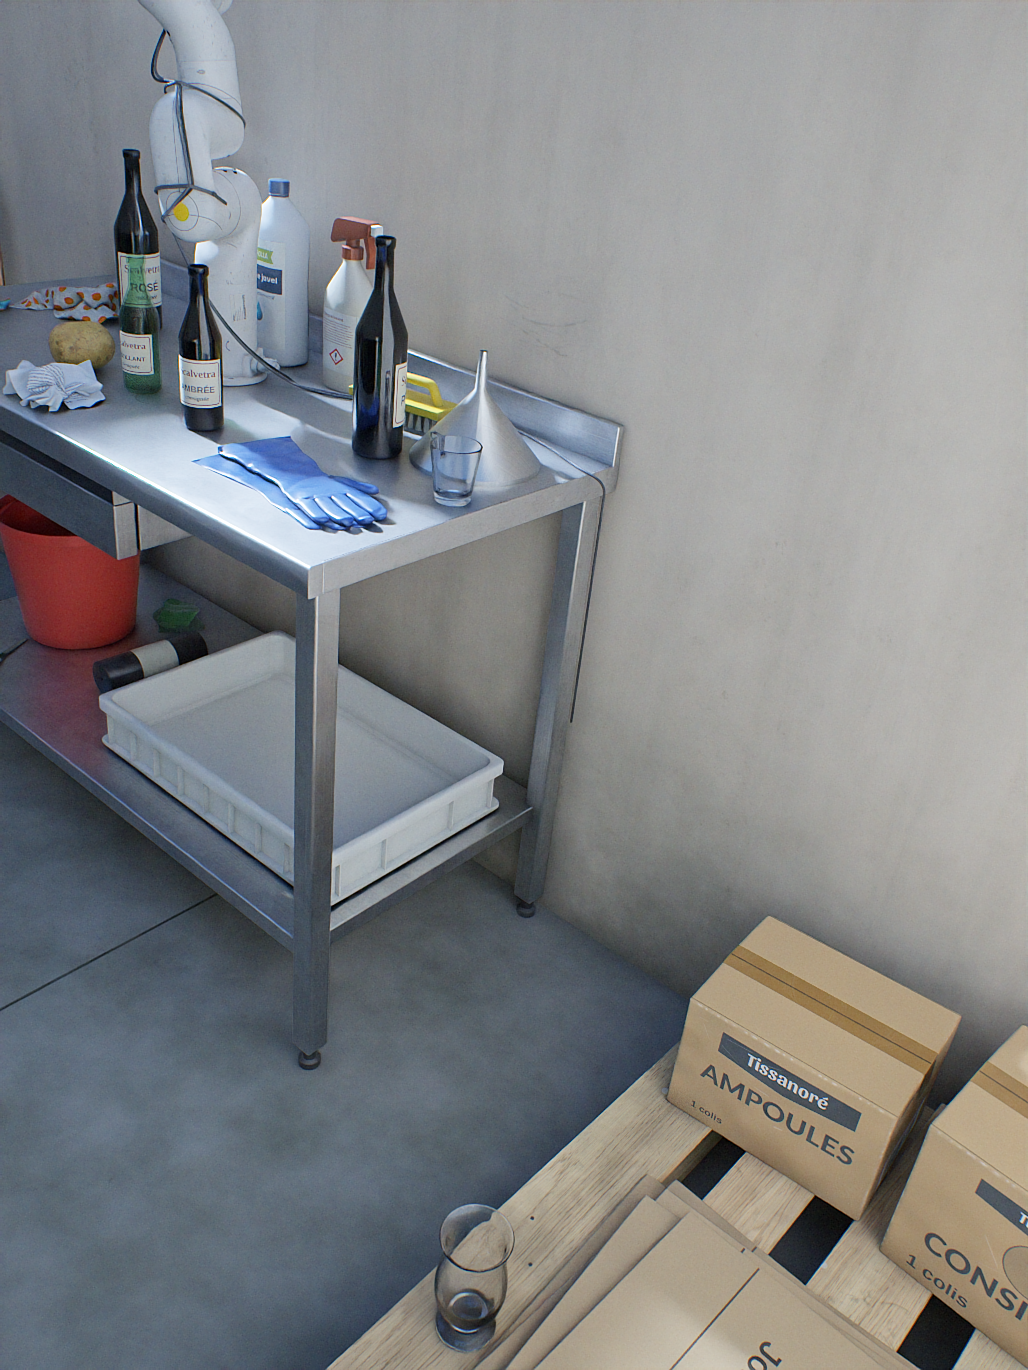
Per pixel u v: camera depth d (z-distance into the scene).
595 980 2.109
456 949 2.139
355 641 2.379
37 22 2.401
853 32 1.384
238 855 1.913
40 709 2.208
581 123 1.659
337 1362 1.347
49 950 2.036
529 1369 1.326
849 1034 1.585
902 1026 1.608
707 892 1.976
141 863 2.250
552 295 1.787
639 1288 1.412
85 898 2.153
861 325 1.491
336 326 1.909
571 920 2.225
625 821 2.047
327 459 1.698
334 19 1.890
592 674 1.986
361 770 2.130
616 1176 1.595
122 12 2.220
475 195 1.820
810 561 1.647
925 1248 1.478
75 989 1.967
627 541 1.846
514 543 2.005
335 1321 1.535
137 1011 1.941
